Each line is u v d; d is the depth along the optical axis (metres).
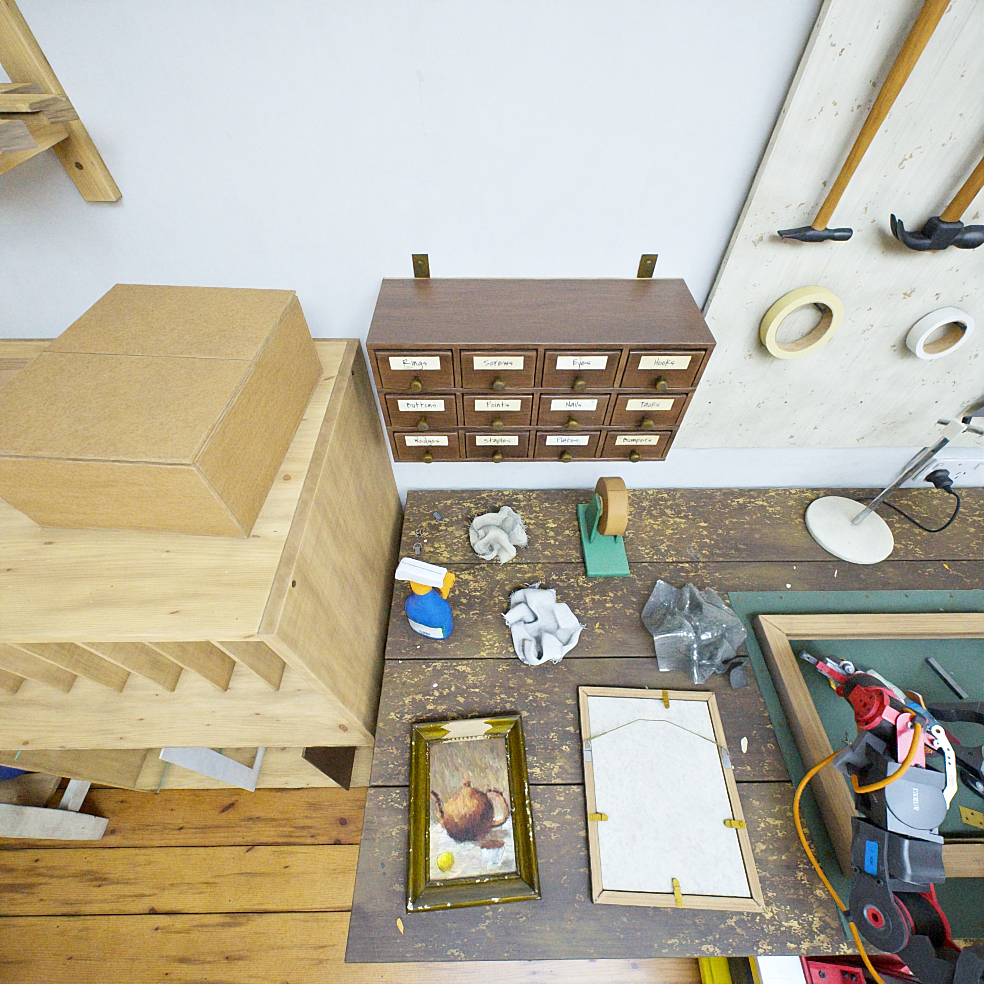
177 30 0.494
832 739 0.759
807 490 1.084
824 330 0.717
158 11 0.483
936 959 0.490
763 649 0.838
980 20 0.470
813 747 0.720
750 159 0.592
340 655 0.656
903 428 0.921
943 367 0.806
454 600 0.909
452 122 0.558
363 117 0.554
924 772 0.554
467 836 0.675
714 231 0.660
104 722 0.918
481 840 0.672
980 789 0.708
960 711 0.711
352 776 1.422
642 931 0.619
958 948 0.521
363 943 0.611
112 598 0.478
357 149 0.578
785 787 0.721
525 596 0.886
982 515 1.043
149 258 0.680
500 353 0.614
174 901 1.311
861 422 0.907
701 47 0.509
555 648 0.823
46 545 0.517
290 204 0.626
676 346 0.609
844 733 0.765
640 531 1.011
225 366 0.506
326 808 1.447
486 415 0.700
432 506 1.049
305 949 1.253
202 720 0.921
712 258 0.690
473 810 0.694
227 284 0.712
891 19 0.468
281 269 0.695
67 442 0.435
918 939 0.507
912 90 0.512
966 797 0.711
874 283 0.686
